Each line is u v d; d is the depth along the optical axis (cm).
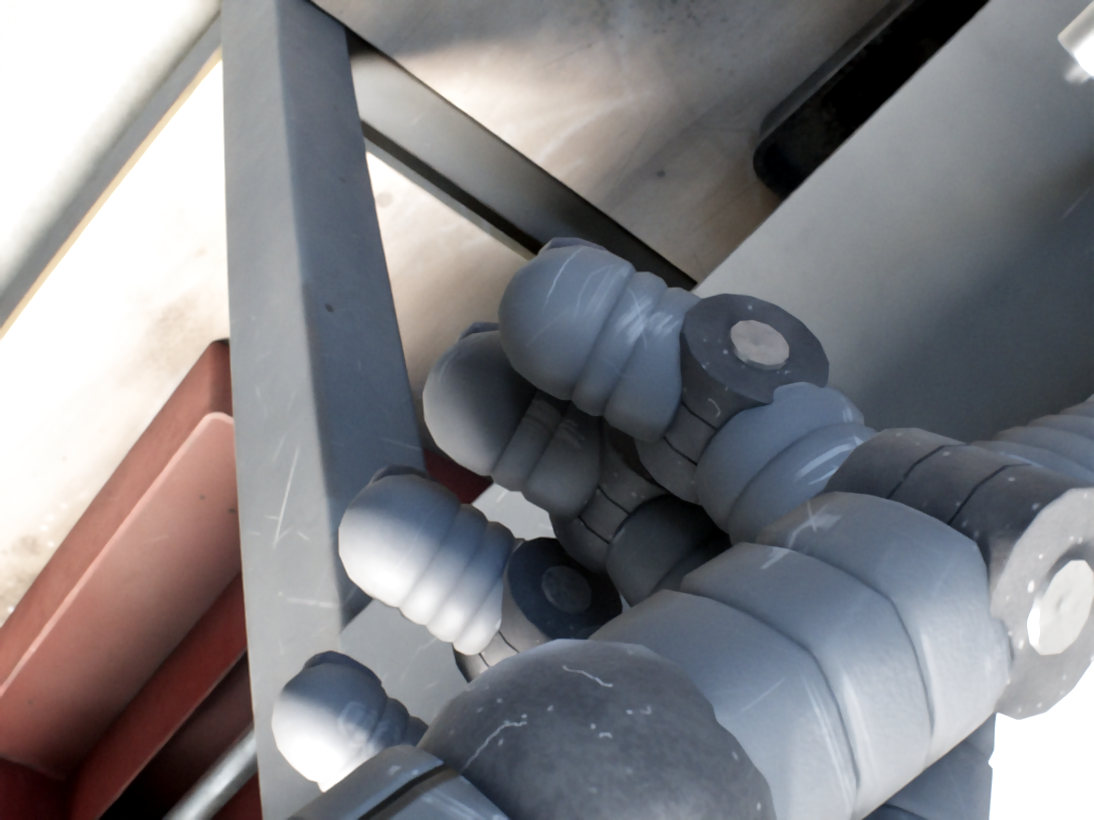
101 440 95.8
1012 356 29.5
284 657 46.4
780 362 14.0
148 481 89.9
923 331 31.6
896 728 9.2
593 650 8.9
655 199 93.7
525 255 95.0
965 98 34.0
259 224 64.5
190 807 94.2
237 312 61.8
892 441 11.0
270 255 62.0
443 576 16.2
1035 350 29.1
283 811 42.6
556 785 8.1
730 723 8.7
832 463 13.3
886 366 32.0
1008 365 29.5
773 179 89.7
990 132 32.9
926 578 9.5
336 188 66.6
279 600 48.3
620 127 90.2
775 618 9.3
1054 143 31.2
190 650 105.5
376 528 16.2
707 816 8.2
